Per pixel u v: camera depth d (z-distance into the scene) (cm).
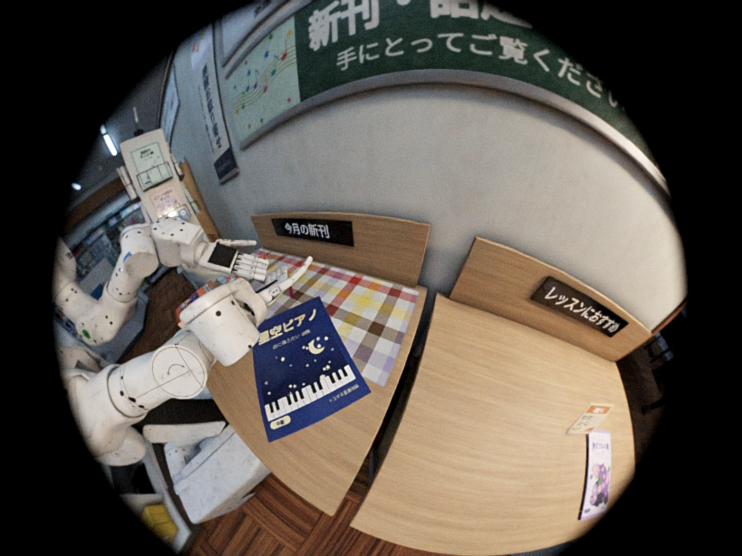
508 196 20.0
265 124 24.5
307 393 24.7
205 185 59.7
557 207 15.0
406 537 7.4
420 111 16.4
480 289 34.3
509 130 11.8
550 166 11.5
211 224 91.0
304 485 13.6
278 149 31.7
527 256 22.9
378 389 25.8
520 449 13.8
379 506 11.8
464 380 25.6
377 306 40.2
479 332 33.1
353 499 37.1
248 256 33.3
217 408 32.0
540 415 16.7
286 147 30.6
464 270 33.4
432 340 32.6
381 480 14.9
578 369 19.8
